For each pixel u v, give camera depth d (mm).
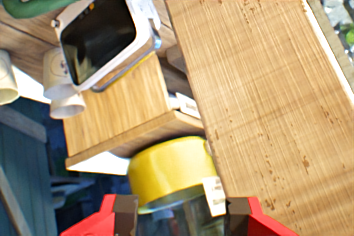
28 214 2363
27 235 2242
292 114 259
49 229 2542
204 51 294
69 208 5932
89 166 926
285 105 263
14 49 753
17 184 2353
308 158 247
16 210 2218
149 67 914
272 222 184
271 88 269
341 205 233
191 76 291
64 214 5896
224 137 268
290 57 273
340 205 233
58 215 5924
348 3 3301
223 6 302
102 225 179
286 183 246
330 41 2048
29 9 530
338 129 248
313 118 254
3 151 2326
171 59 921
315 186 241
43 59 810
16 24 697
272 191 247
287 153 252
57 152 3998
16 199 2291
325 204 236
